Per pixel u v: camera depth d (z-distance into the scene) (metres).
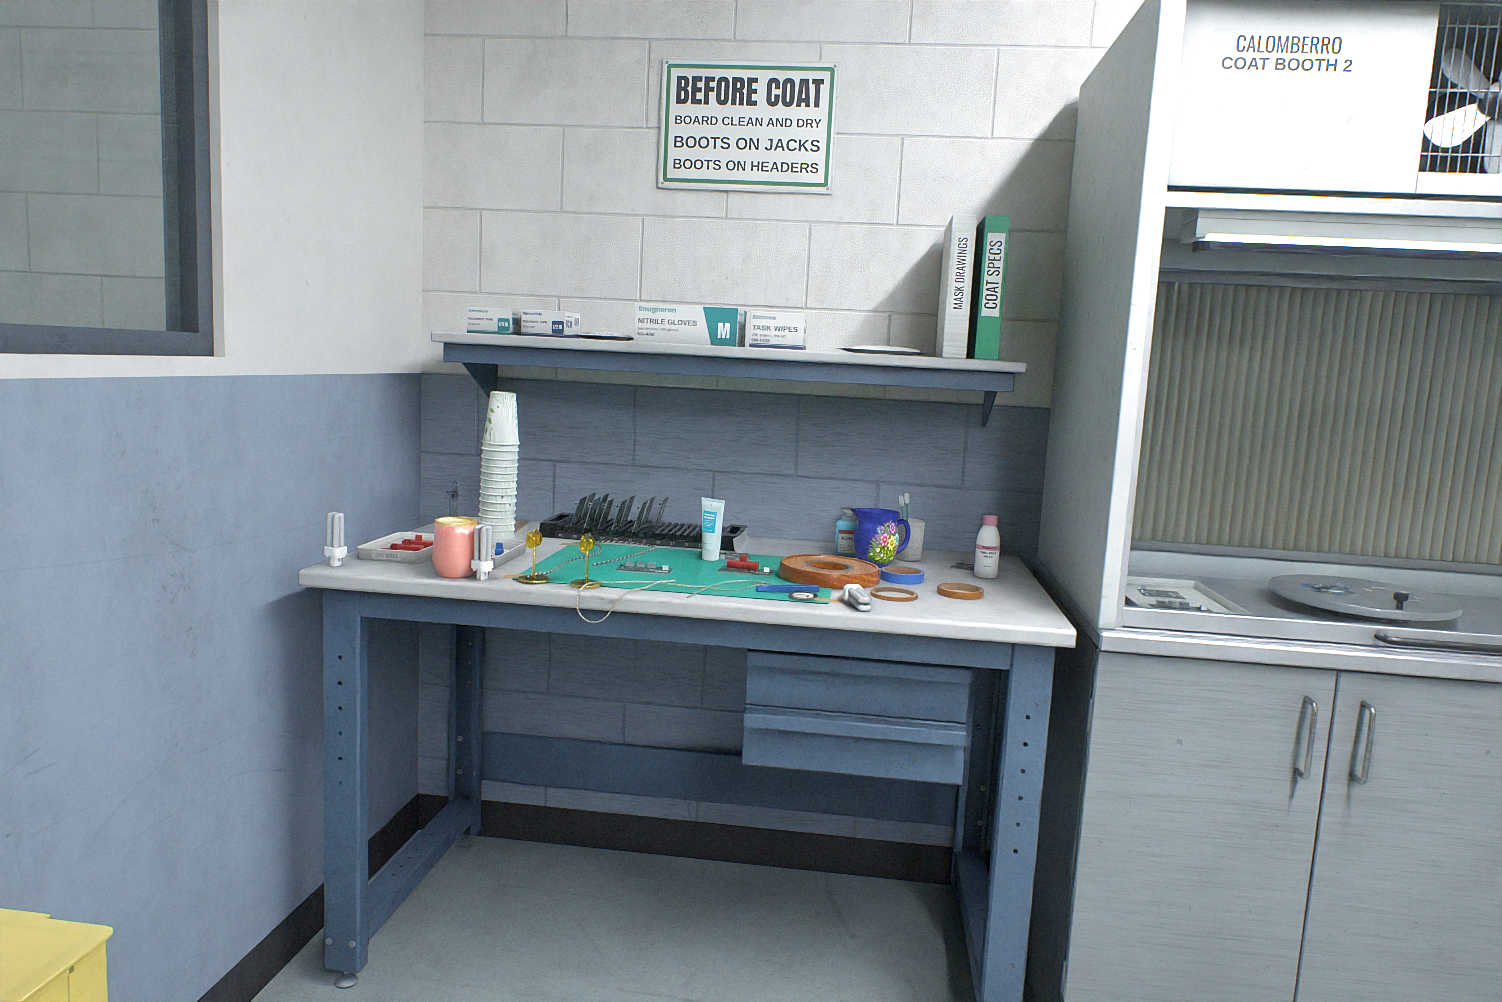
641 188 2.473
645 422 2.546
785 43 2.393
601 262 2.507
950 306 2.157
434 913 2.353
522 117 2.484
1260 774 1.780
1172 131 1.678
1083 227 2.153
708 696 2.619
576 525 2.404
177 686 1.735
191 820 1.796
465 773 2.684
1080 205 2.202
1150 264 1.703
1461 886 1.766
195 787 1.801
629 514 2.581
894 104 2.383
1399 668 1.717
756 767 2.592
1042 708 1.829
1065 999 1.873
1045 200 2.372
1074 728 1.920
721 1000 2.089
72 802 1.516
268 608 1.989
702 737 2.635
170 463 1.680
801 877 2.605
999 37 2.338
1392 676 1.734
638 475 2.565
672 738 2.644
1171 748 1.792
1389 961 1.796
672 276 2.492
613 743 2.637
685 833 2.668
